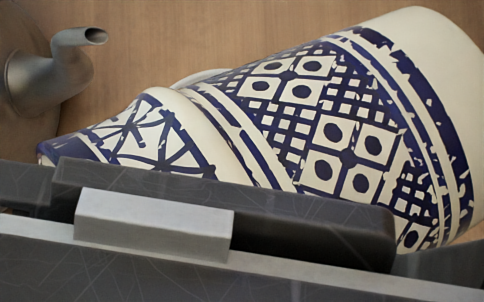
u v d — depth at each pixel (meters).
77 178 0.163
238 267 0.158
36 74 0.504
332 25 0.537
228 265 0.159
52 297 0.148
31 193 0.166
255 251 0.165
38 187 0.167
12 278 0.150
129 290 0.151
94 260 0.155
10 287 0.149
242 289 0.154
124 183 0.163
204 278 0.155
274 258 0.161
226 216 0.160
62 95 0.508
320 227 0.161
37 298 0.148
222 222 0.158
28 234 0.159
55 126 0.560
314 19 0.541
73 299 0.148
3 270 0.151
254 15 0.550
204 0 0.559
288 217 0.161
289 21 0.544
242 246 0.165
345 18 0.536
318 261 0.165
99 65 0.570
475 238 0.500
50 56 0.563
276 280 0.156
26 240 0.157
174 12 0.563
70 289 0.150
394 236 0.162
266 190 0.166
